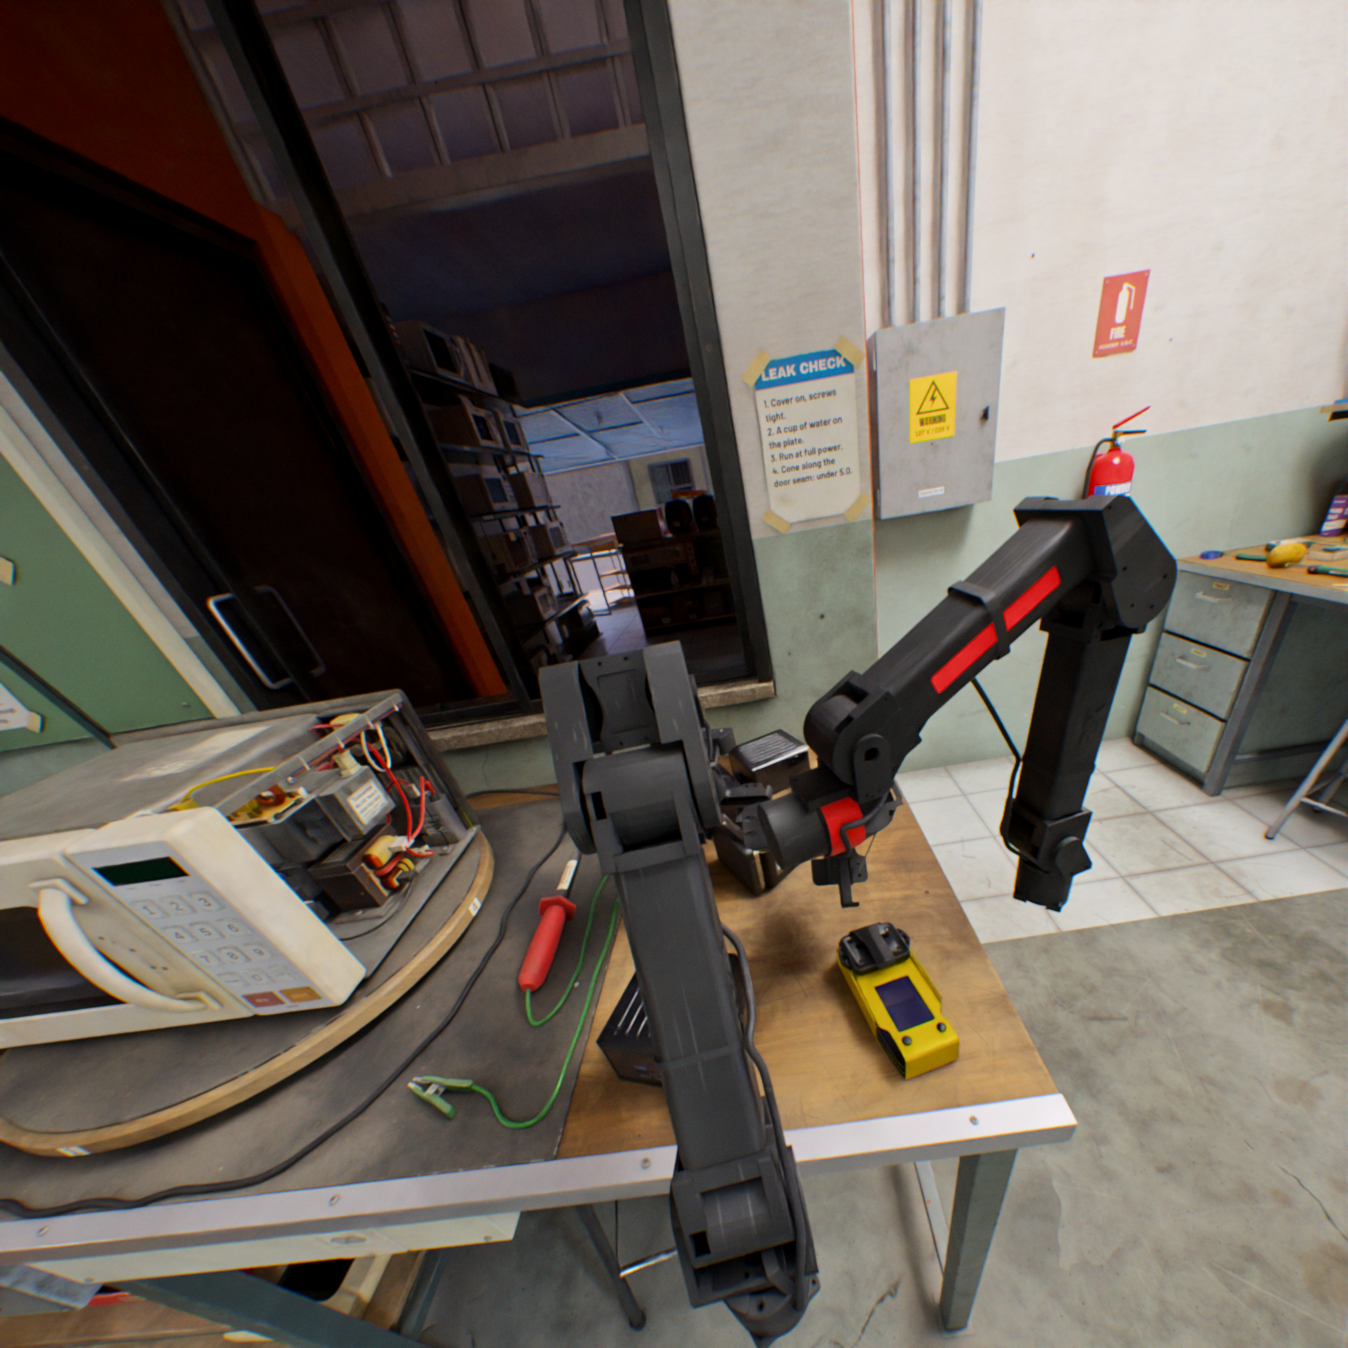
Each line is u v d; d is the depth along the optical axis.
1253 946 1.451
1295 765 2.015
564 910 0.674
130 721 0.926
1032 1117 0.408
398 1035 0.571
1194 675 1.997
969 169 1.417
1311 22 1.329
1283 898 1.571
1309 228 1.545
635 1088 0.483
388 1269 0.971
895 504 1.765
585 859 0.808
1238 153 1.452
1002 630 0.373
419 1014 0.592
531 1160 0.438
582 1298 1.017
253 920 0.467
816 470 0.785
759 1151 0.291
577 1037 0.533
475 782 1.052
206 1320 0.697
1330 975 1.343
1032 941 1.584
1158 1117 1.134
